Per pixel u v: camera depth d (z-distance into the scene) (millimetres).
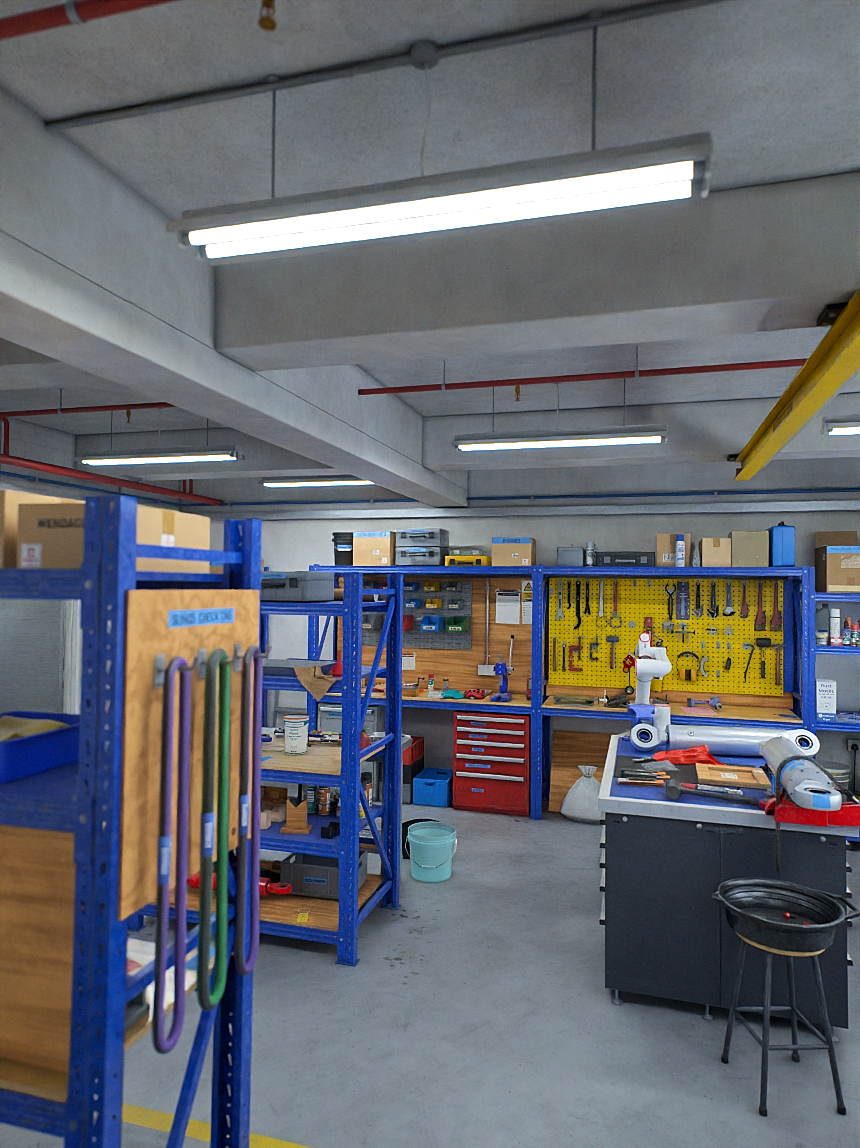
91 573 1417
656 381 4380
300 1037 3041
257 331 2712
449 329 2514
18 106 1909
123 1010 1430
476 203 1621
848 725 5299
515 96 1859
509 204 1698
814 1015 3071
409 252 2555
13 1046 1506
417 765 6458
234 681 1787
